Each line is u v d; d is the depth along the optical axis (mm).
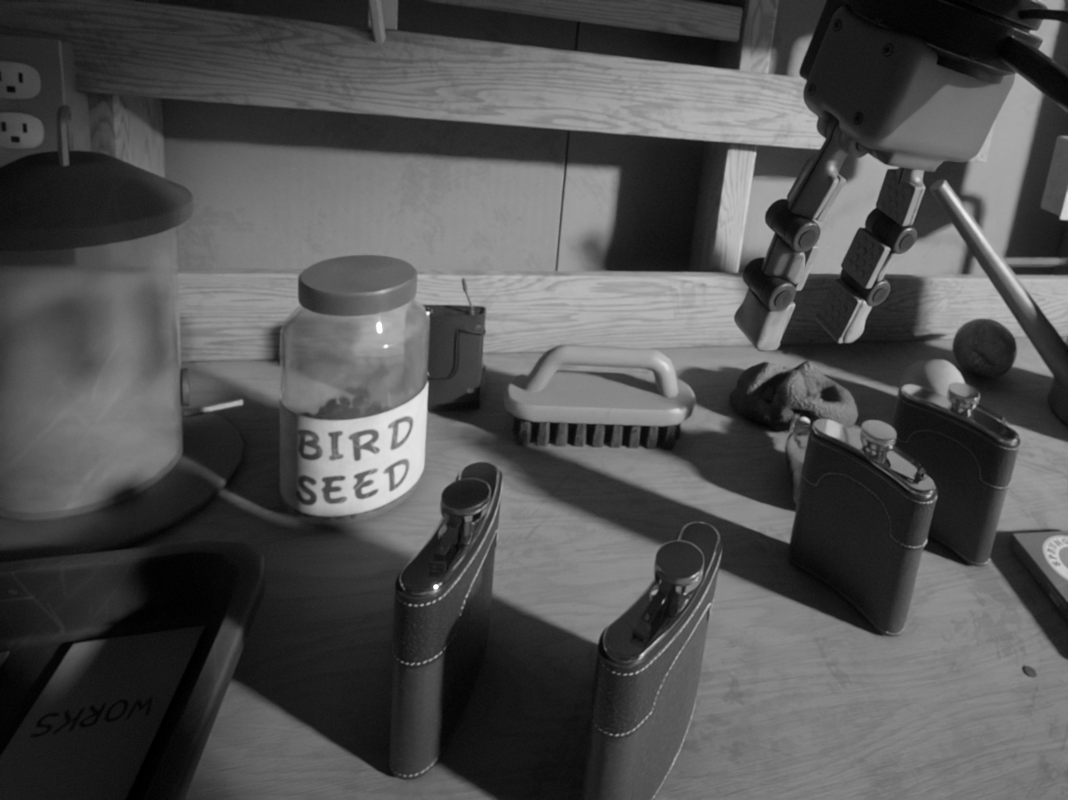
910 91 220
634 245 880
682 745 373
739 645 438
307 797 326
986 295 941
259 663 384
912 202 272
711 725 386
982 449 519
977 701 423
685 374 753
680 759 366
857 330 292
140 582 392
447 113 666
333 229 761
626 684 297
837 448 475
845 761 377
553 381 629
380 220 774
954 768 382
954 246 1046
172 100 684
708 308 808
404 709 327
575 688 396
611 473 579
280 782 331
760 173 911
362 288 465
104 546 433
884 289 288
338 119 735
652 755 329
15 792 307
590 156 833
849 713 404
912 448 555
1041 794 375
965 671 443
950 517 542
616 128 722
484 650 399
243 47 599
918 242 1022
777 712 399
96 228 409
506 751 358
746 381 714
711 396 718
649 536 517
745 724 389
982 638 469
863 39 228
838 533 482
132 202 433
